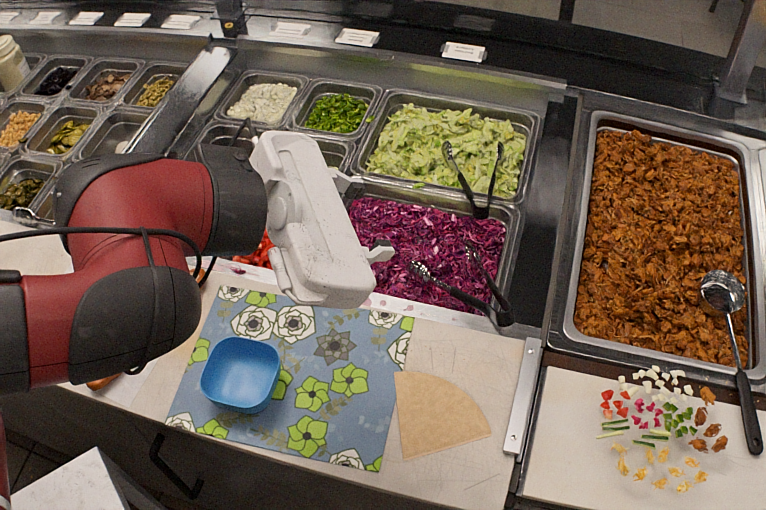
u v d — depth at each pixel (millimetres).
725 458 799
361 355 899
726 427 825
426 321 929
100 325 382
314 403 858
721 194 1105
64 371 382
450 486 788
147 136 1208
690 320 964
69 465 916
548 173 1112
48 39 1482
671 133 1182
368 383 874
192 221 518
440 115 1308
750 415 821
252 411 823
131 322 398
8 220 1097
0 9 1574
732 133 1174
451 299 1060
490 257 1120
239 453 999
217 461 1087
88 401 1051
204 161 556
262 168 625
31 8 1551
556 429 840
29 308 356
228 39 1371
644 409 849
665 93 1221
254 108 1350
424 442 822
